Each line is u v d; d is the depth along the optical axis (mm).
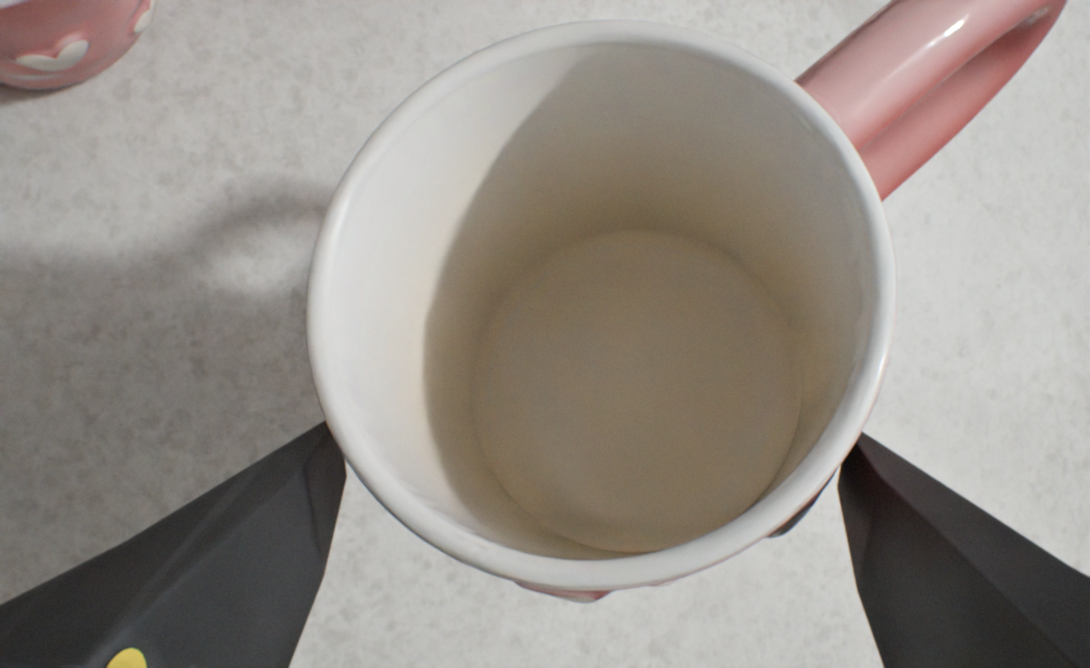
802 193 121
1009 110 338
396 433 122
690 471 164
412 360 141
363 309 123
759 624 302
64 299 242
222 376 254
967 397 329
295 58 261
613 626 286
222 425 253
